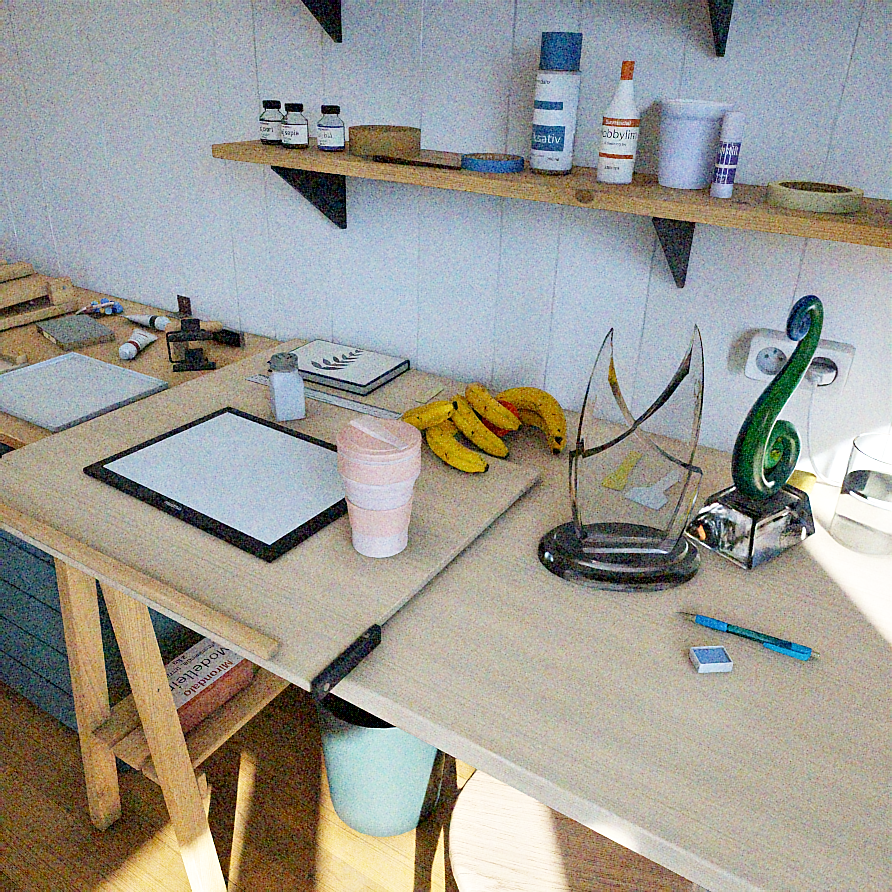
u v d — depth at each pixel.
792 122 0.986
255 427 1.141
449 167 1.069
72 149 1.740
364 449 0.810
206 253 1.638
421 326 1.413
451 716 0.694
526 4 1.105
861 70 0.929
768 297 1.080
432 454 1.101
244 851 1.370
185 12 1.430
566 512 1.007
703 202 0.898
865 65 0.925
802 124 0.982
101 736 1.253
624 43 1.056
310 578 0.838
